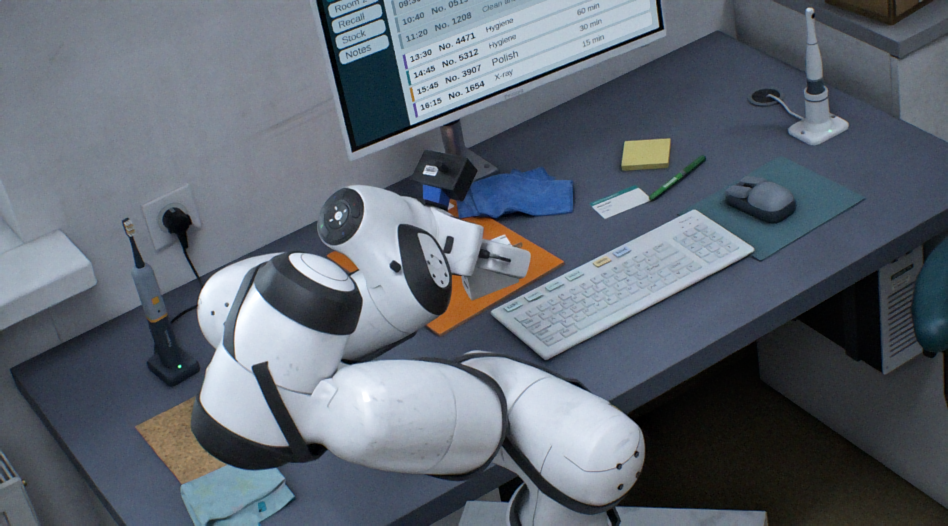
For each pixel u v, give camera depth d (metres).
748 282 2.552
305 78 2.768
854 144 2.810
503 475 2.330
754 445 3.381
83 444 2.494
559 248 2.705
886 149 2.782
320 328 1.615
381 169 2.921
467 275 2.109
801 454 3.337
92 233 2.671
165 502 2.359
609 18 2.636
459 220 2.111
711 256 2.595
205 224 2.776
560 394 1.815
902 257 2.771
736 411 3.473
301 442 1.646
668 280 2.563
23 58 2.493
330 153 2.852
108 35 2.552
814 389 3.362
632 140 2.932
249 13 2.666
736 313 2.496
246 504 2.305
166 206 2.712
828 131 2.838
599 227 2.734
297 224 2.873
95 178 2.635
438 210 2.123
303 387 1.636
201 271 2.808
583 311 2.537
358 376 1.638
